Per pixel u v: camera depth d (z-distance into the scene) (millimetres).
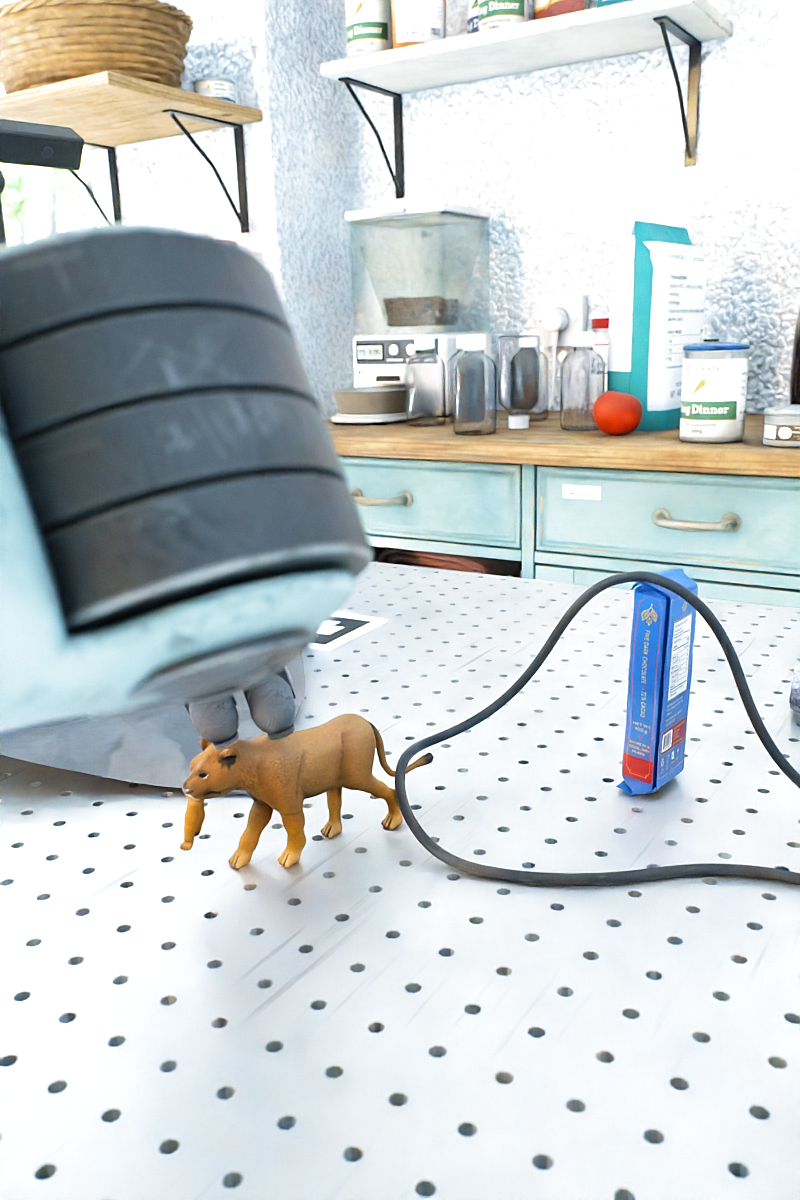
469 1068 335
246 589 154
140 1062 342
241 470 154
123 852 483
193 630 153
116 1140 309
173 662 160
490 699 668
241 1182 296
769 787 530
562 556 1334
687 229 1607
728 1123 309
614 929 410
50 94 1487
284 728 417
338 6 1815
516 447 1309
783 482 1162
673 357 1379
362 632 825
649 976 384
